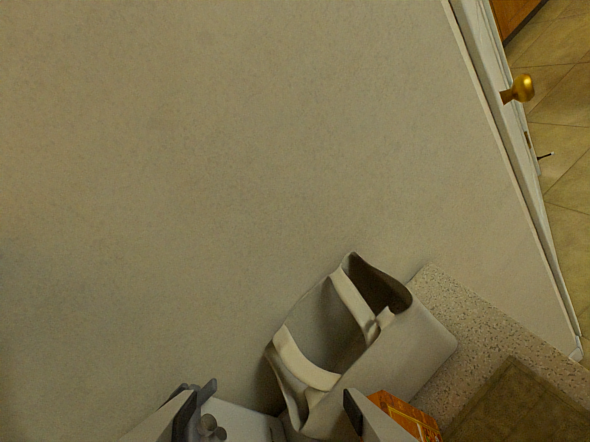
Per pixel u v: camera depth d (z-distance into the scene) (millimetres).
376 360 345
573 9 2036
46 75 258
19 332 336
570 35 1918
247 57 307
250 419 431
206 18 281
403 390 378
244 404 520
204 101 309
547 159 1536
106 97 279
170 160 320
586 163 1394
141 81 283
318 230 427
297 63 326
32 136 271
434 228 512
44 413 388
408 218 480
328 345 515
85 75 267
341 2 317
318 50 329
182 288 387
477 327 407
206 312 415
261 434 426
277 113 340
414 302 335
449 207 504
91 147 290
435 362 396
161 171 321
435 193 479
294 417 361
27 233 300
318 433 348
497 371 361
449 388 388
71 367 376
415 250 517
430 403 393
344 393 166
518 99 579
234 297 422
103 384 403
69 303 343
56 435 408
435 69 389
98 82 272
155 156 313
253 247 400
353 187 418
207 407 388
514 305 723
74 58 260
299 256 433
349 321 517
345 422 357
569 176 1412
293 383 428
